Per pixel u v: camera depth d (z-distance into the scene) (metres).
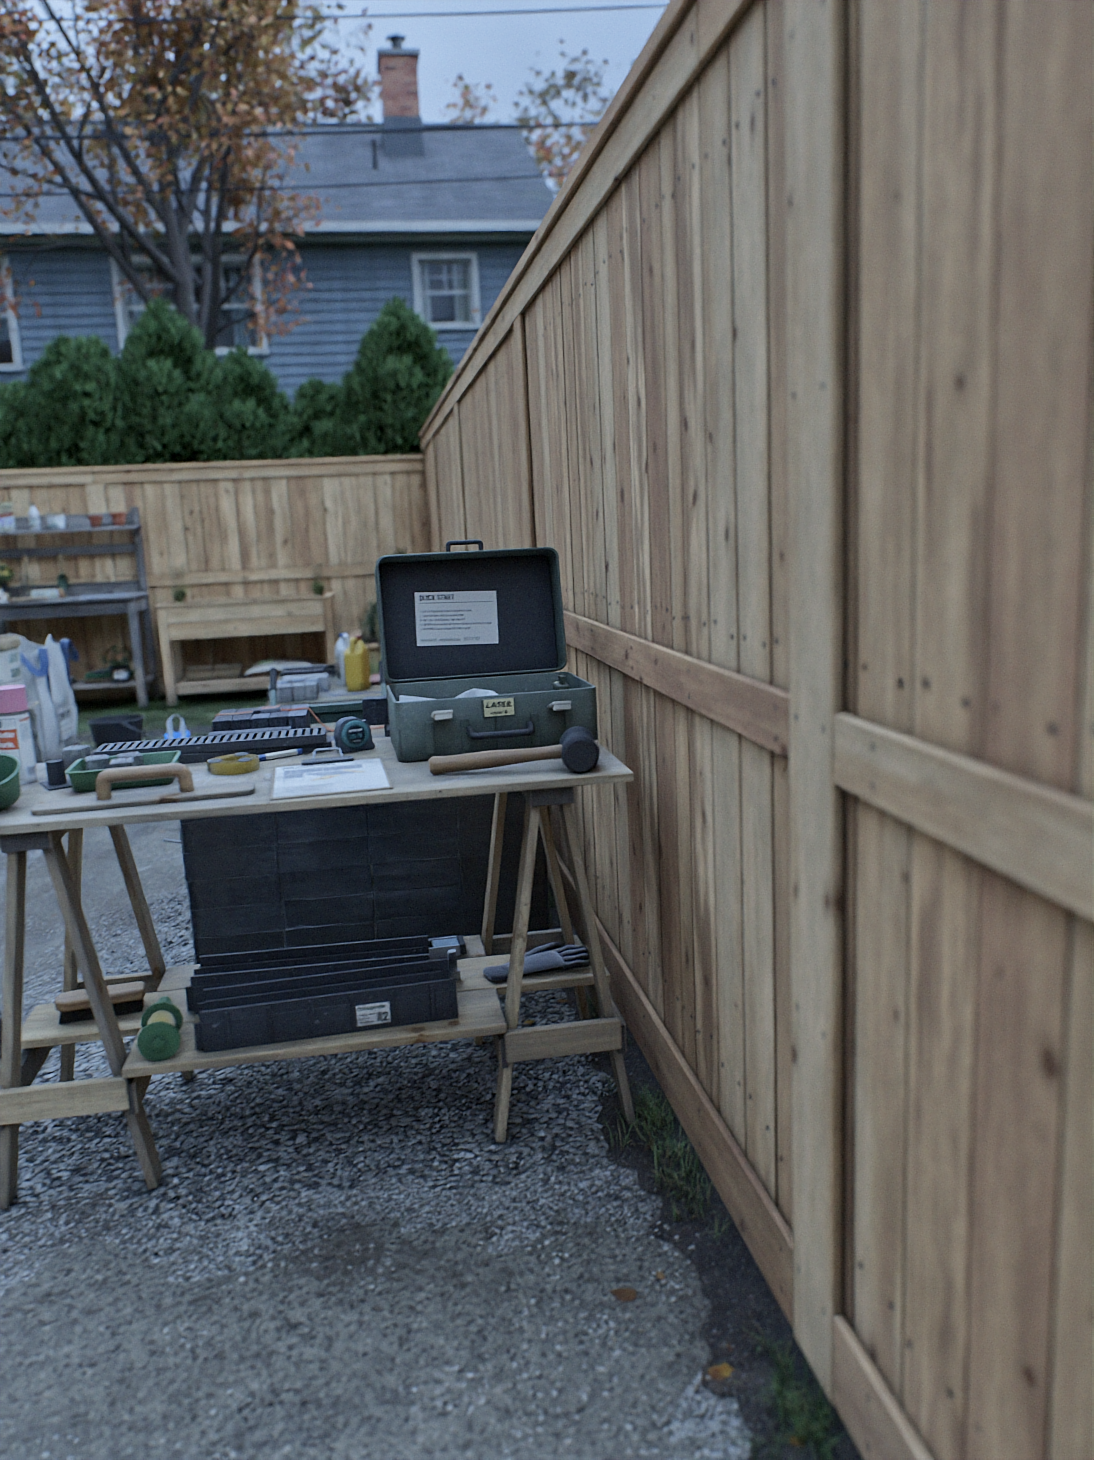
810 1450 1.503
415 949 2.491
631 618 2.403
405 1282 1.882
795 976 1.536
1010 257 0.944
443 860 3.056
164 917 3.785
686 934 2.155
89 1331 1.801
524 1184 2.150
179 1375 1.695
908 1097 1.261
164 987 2.495
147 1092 2.587
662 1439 1.535
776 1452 1.503
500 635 2.747
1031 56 0.896
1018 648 0.977
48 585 8.735
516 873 3.098
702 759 1.958
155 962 2.560
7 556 8.646
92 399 9.359
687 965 2.165
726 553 1.742
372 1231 2.024
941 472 1.085
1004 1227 1.076
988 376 0.993
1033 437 0.933
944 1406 1.232
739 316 1.604
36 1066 2.324
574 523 2.960
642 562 2.268
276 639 9.180
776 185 1.436
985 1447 1.146
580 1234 1.986
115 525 8.603
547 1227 2.011
